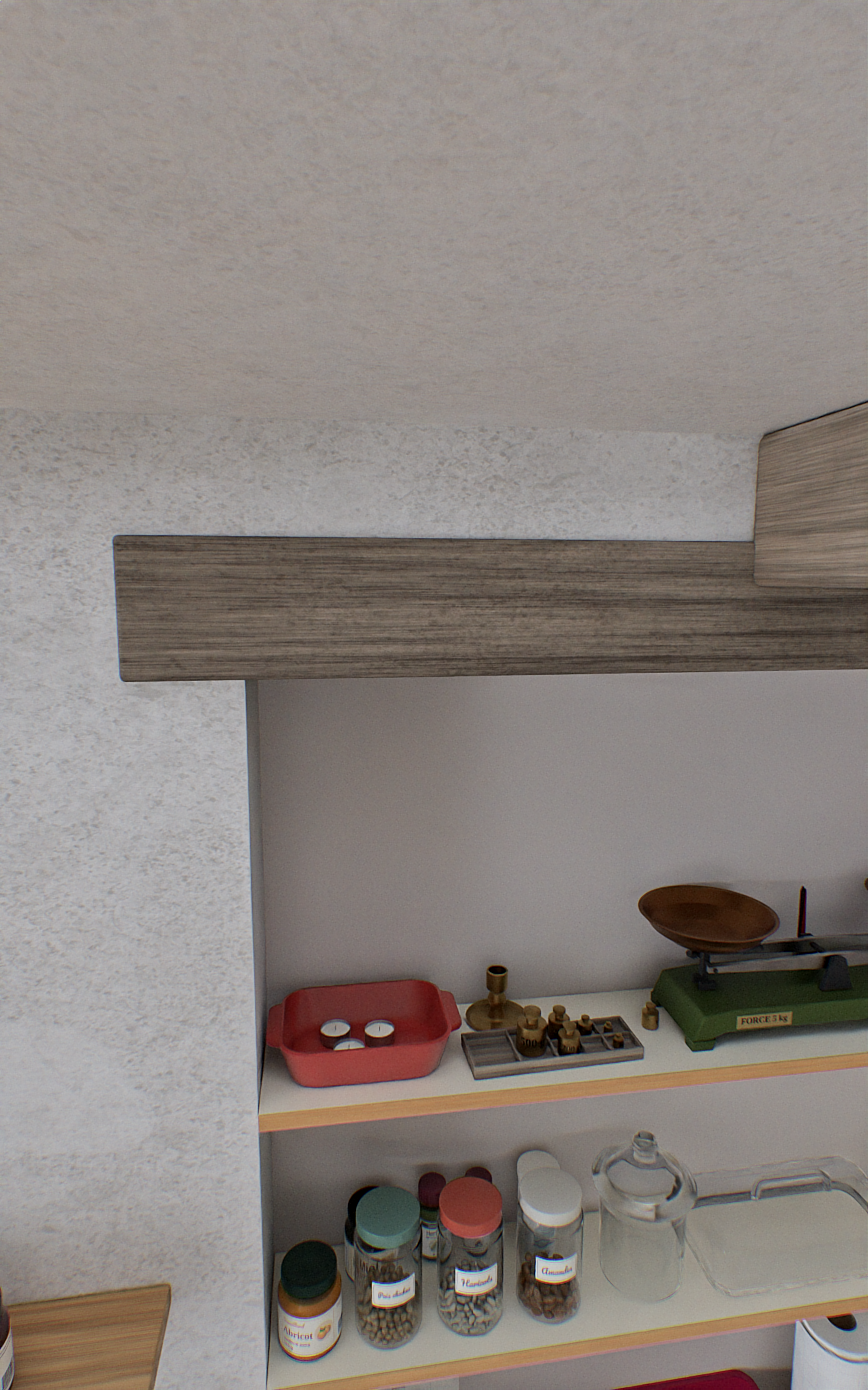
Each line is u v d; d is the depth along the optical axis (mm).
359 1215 955
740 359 564
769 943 1059
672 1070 931
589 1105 1132
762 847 1122
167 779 799
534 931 1082
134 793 796
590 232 360
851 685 1111
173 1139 851
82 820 791
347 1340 957
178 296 441
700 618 855
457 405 712
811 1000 993
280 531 785
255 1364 902
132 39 232
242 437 768
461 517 812
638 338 516
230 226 354
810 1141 1202
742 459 853
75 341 525
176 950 824
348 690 998
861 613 885
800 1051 969
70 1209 842
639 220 348
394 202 332
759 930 1006
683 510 849
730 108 265
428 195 325
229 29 228
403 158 297
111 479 754
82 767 785
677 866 1104
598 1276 1045
